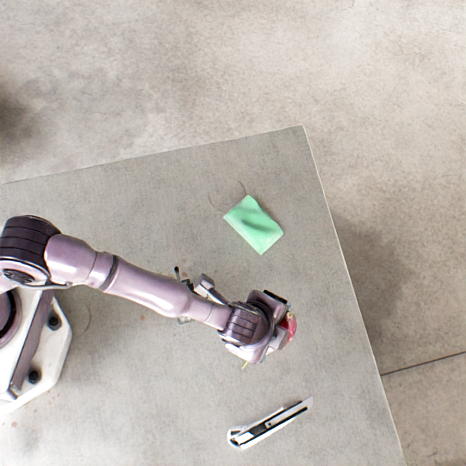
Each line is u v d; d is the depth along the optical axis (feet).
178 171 5.844
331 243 5.756
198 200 5.769
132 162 5.829
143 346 5.298
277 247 5.694
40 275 3.471
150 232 5.627
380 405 5.325
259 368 5.330
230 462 5.067
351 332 5.505
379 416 5.295
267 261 5.643
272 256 5.662
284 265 5.646
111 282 3.549
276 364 5.354
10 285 3.758
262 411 5.219
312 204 5.863
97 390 5.150
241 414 5.195
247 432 5.118
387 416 5.301
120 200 5.698
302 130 6.105
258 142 6.018
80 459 4.970
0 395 4.757
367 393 5.348
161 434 5.086
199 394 5.215
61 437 5.009
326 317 5.528
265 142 6.025
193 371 5.271
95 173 5.760
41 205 5.613
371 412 5.300
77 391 5.132
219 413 5.181
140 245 5.580
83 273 3.519
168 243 5.610
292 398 5.276
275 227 5.676
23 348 4.713
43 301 4.900
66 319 5.163
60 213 5.606
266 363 5.349
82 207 5.643
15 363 4.622
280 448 5.138
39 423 5.027
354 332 5.508
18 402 4.972
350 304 5.586
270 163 5.959
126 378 5.202
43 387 5.023
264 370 5.329
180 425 5.122
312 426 5.218
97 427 5.058
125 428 5.075
